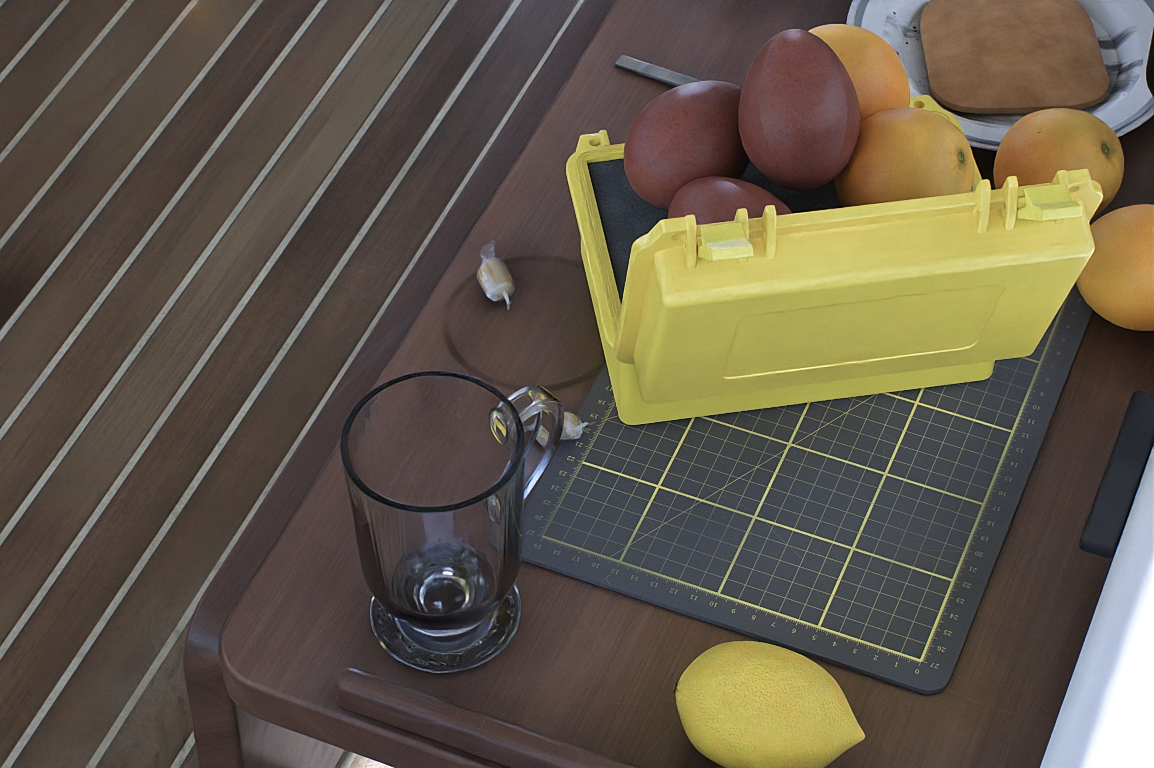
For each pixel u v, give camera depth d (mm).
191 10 2595
